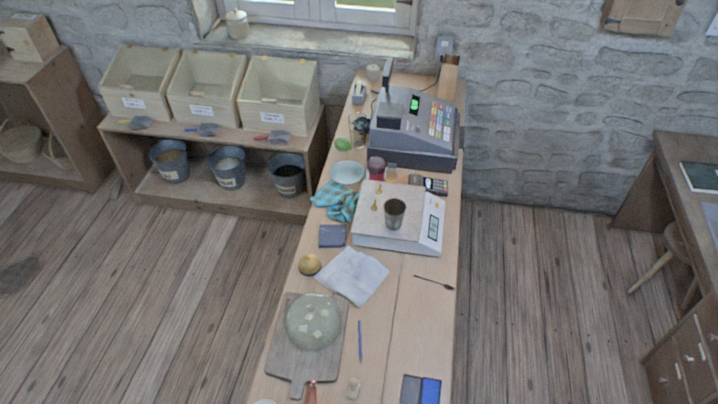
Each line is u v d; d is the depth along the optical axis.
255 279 2.782
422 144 1.968
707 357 1.901
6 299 2.680
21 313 2.619
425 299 1.633
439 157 1.988
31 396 2.308
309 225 1.856
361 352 1.492
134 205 3.178
